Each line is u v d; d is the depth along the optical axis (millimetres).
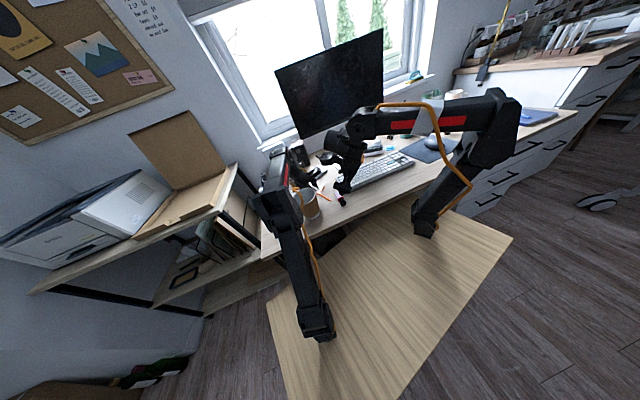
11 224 609
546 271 803
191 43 642
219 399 813
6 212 610
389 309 413
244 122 871
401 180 626
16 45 518
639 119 1180
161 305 882
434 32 899
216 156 843
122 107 679
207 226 817
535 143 662
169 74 675
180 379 925
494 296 792
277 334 445
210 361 947
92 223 551
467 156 292
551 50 706
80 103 635
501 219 1052
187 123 771
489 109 235
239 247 880
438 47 955
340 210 604
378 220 629
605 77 707
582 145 1288
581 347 616
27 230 568
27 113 611
